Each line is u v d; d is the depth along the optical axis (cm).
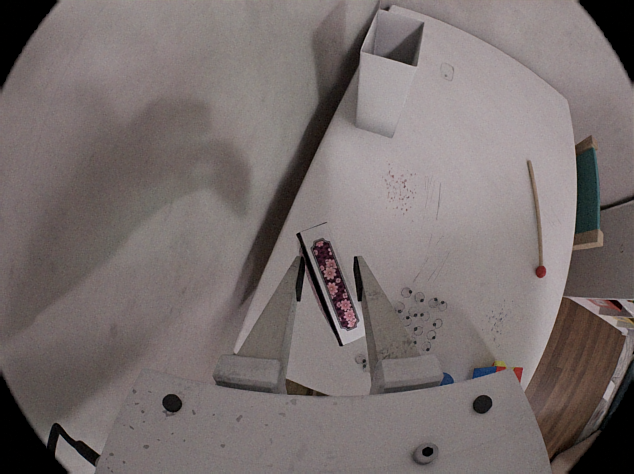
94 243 10.1
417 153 33.5
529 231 30.5
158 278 17.1
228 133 19.2
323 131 46.8
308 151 43.1
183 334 23.6
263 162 28.1
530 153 32.0
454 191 32.3
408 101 34.7
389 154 33.7
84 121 7.0
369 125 32.7
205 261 23.9
